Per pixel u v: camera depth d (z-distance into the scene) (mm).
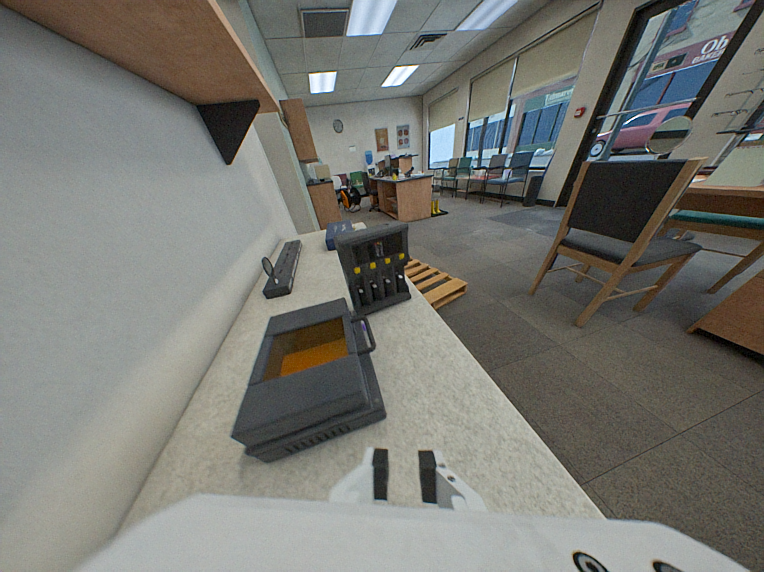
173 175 356
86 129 237
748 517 598
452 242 2659
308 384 185
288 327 258
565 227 1229
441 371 258
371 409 194
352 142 6247
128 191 267
